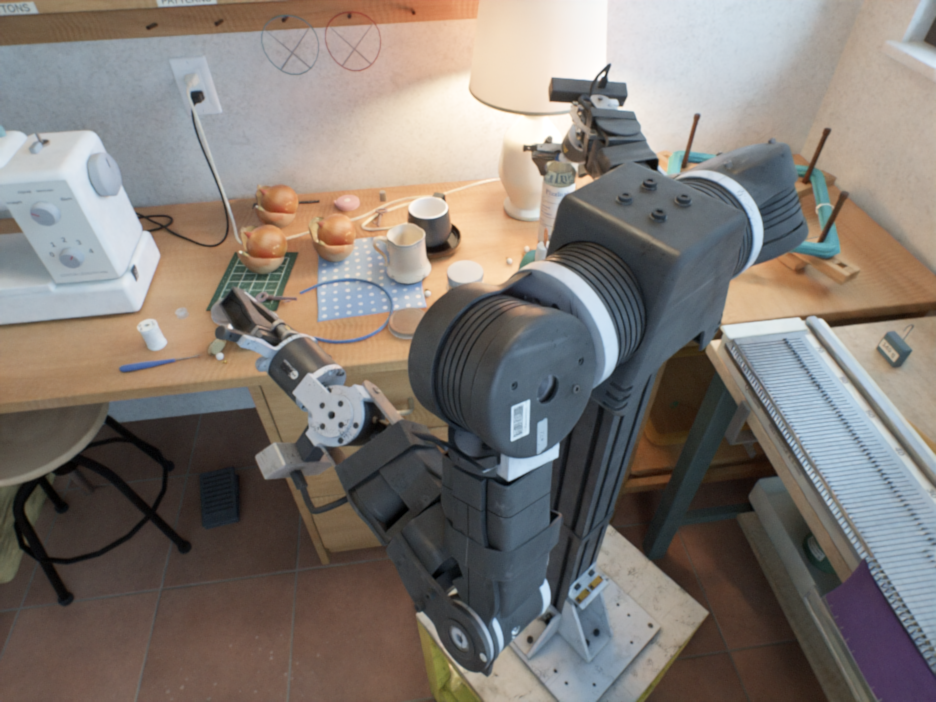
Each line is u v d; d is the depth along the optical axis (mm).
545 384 394
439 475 511
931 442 865
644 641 929
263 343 560
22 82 1156
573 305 400
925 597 664
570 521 720
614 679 891
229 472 1644
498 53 1007
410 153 1370
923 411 921
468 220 1293
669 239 402
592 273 409
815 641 1191
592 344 395
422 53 1220
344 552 1543
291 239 1250
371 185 1414
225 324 1062
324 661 1359
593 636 929
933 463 773
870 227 1256
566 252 432
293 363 566
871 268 1157
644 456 1530
